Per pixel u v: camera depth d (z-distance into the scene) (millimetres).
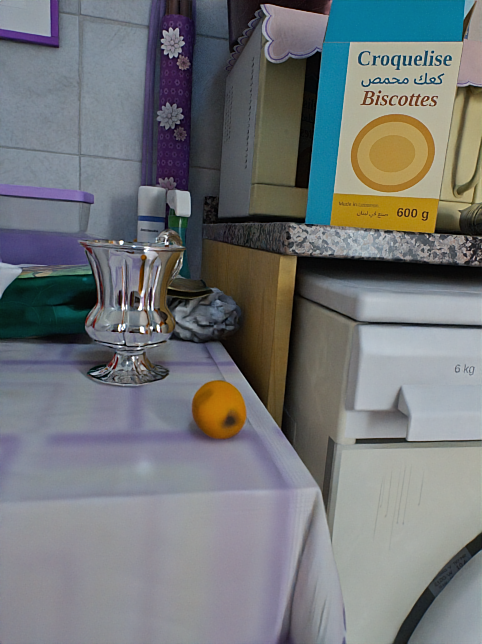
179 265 483
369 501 397
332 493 392
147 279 387
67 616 243
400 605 426
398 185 543
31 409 339
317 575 256
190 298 532
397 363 363
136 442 299
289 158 662
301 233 426
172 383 417
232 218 871
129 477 257
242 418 301
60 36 886
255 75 678
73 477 253
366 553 407
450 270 762
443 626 404
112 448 289
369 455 388
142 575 245
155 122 949
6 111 892
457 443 407
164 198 856
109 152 942
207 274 923
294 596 269
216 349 545
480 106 705
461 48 508
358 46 526
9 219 930
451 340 373
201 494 246
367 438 401
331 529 396
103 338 389
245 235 589
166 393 390
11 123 898
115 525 237
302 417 465
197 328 556
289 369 508
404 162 538
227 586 256
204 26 932
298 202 677
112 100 925
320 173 556
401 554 415
